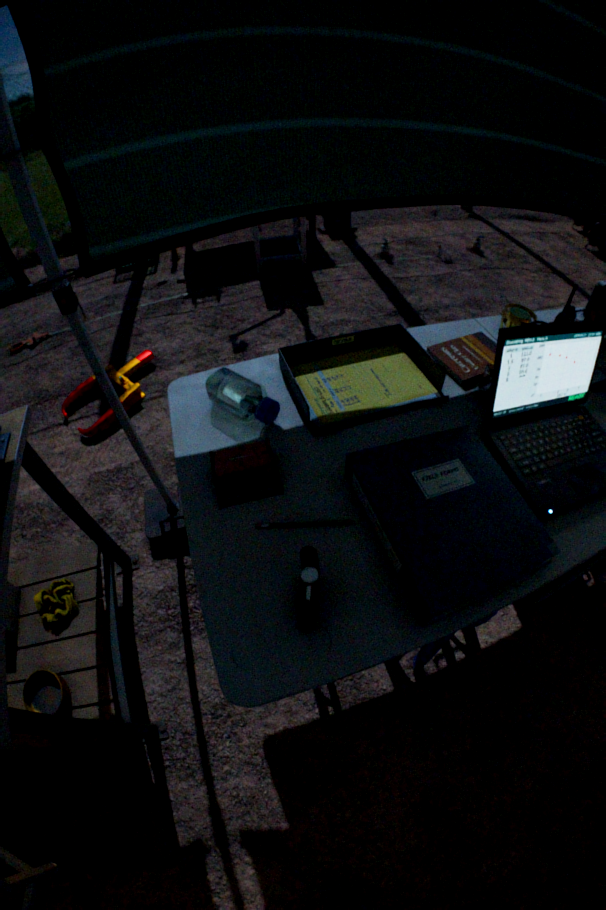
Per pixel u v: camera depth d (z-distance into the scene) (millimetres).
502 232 3653
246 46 445
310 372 915
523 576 613
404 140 677
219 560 637
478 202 871
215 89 500
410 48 503
